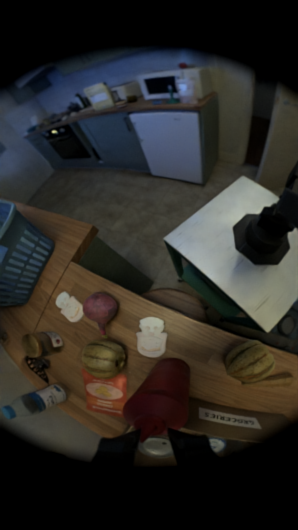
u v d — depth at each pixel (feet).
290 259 1.433
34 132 4.688
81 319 1.294
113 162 5.668
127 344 1.140
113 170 6.372
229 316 2.941
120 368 0.983
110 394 0.962
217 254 1.675
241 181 1.911
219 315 3.633
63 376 1.132
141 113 3.013
